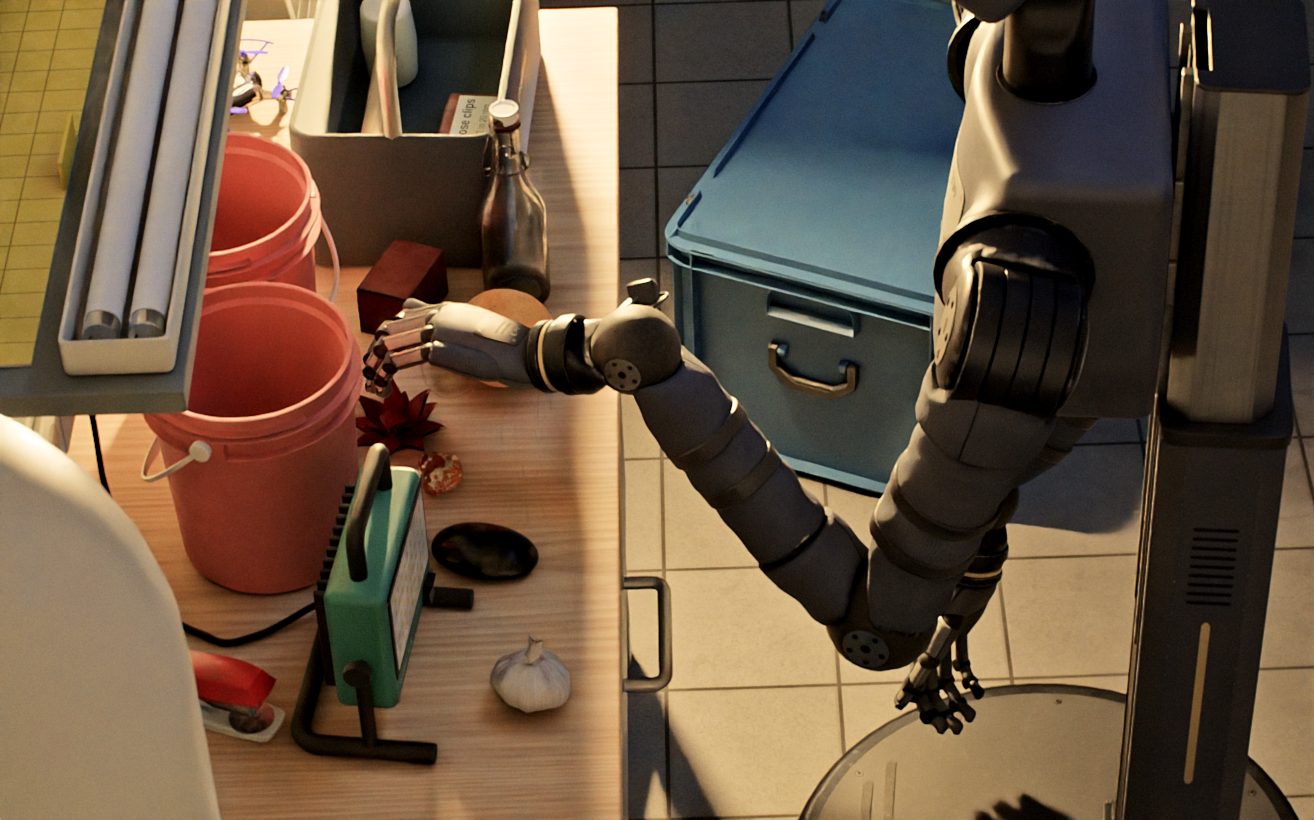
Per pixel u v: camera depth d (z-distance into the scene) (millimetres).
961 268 2543
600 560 2703
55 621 1102
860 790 3355
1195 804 3067
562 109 3174
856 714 3795
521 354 2694
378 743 2535
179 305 2215
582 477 2779
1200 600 2893
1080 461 4107
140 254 2251
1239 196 2617
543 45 3256
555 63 3232
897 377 3945
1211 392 2754
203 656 2558
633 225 4490
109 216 2272
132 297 2244
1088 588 3937
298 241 2739
